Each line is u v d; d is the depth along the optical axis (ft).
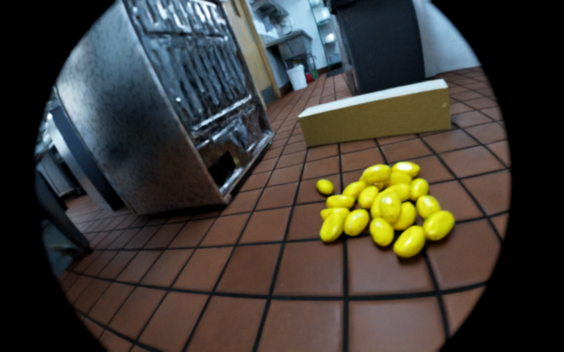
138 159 2.586
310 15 15.262
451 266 1.048
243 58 3.838
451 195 1.475
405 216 1.340
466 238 1.140
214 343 1.182
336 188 2.152
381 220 1.390
